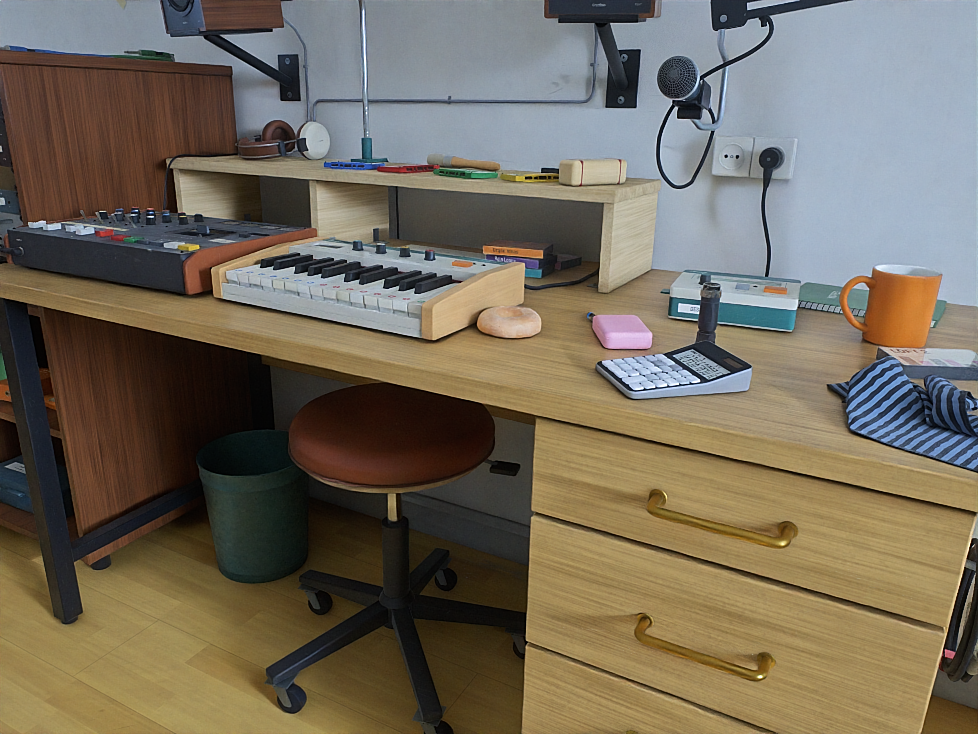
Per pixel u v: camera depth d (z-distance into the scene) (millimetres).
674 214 1422
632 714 889
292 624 1584
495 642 1544
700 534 782
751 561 764
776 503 735
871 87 1217
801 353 953
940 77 1170
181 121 1694
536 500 869
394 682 1432
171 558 1803
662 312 1132
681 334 1023
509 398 826
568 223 1528
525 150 1528
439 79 1575
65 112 1463
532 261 1327
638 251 1342
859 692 748
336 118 1724
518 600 1677
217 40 1582
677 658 838
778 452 702
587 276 1335
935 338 1030
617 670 881
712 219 1392
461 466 1228
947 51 1157
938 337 1035
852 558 714
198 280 1154
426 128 1621
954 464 656
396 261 1129
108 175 1563
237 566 1702
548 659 926
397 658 1494
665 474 782
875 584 711
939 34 1156
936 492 646
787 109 1283
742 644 795
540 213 1550
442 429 1268
